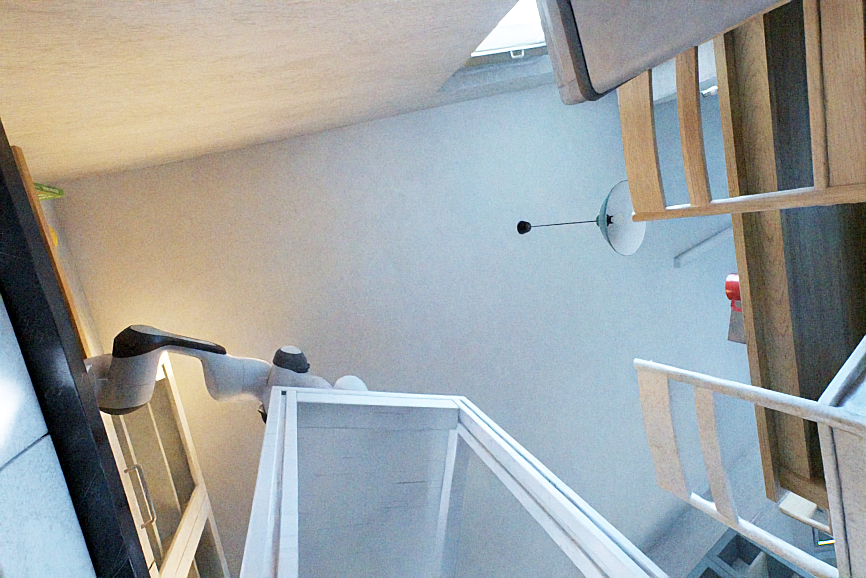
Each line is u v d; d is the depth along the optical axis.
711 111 3.904
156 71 1.088
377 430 0.662
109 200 1.805
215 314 1.995
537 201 2.922
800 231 1.241
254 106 1.542
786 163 1.196
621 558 0.353
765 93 1.022
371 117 2.272
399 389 2.450
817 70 0.696
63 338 0.573
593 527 0.392
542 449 2.983
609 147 3.261
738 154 1.082
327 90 1.625
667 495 3.680
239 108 1.514
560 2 0.659
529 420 2.921
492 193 2.739
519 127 2.837
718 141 3.967
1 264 0.540
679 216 0.957
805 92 1.237
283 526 0.305
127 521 0.619
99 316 1.797
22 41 0.840
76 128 1.284
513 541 2.873
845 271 1.382
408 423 0.647
